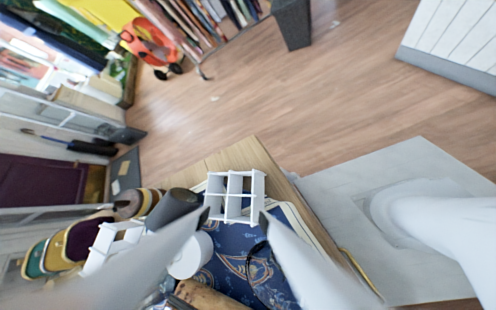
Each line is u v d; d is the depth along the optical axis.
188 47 1.610
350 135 0.985
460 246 0.114
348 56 1.216
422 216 0.158
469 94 0.813
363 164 0.362
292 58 1.471
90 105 2.201
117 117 2.437
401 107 0.924
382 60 1.085
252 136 0.370
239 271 0.269
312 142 1.074
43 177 1.627
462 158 0.733
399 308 0.644
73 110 1.488
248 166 0.343
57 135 1.984
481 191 0.272
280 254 0.069
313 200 0.378
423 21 0.791
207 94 1.847
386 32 1.155
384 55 1.093
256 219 0.254
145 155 1.913
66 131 2.099
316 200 0.375
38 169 1.638
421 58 0.920
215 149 1.443
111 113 2.406
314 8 1.615
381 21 1.210
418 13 0.785
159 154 1.794
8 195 1.375
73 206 1.033
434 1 0.708
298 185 0.407
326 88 1.190
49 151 1.810
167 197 0.305
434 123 0.828
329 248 0.229
